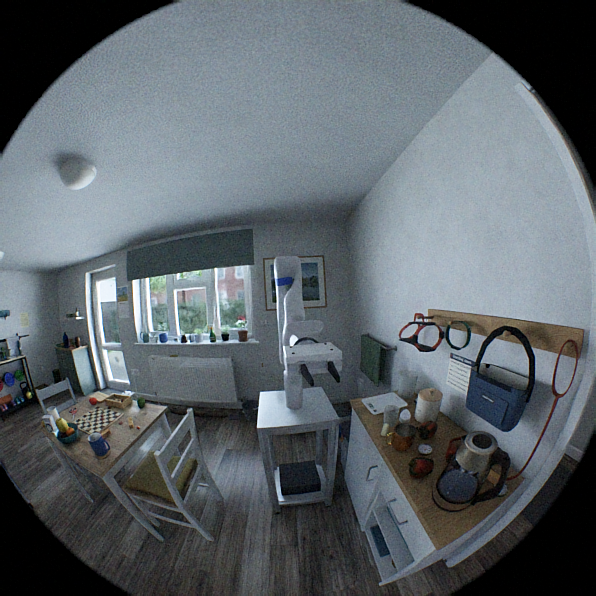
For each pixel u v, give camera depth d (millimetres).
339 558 442
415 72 256
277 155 963
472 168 416
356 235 1881
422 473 384
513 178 251
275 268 780
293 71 369
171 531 528
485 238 468
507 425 261
